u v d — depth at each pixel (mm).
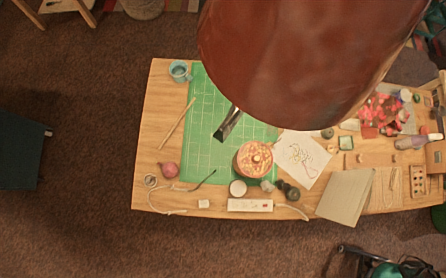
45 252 1422
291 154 1042
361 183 751
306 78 184
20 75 1837
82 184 1617
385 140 1089
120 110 1805
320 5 130
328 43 150
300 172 1021
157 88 1095
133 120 1789
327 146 1050
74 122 1750
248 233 1601
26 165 1379
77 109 1783
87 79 1863
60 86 1830
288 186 895
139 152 1005
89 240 1497
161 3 2001
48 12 1863
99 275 1423
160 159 1003
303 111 223
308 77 182
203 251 1545
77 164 1657
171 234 1566
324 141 1069
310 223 1640
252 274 1510
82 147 1698
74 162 1659
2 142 1142
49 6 1874
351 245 1595
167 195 961
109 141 1729
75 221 1528
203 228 1594
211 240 1572
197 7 2132
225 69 235
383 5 115
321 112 223
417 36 2279
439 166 952
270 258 1552
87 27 2017
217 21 213
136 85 1872
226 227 1606
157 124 1046
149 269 1476
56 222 1508
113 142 1729
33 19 1791
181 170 993
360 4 119
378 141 1085
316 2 130
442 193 1018
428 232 1629
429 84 1258
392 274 1027
